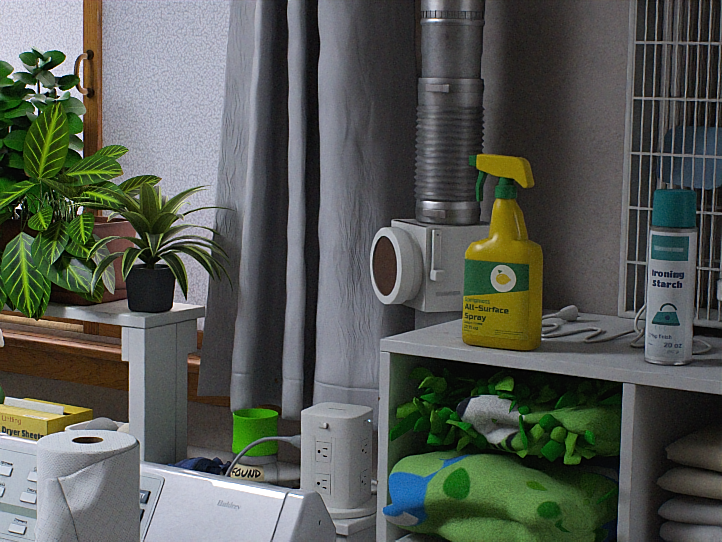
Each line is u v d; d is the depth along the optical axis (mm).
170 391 2993
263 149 2926
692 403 2440
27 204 3099
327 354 2909
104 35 3333
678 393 2389
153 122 3286
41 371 3431
